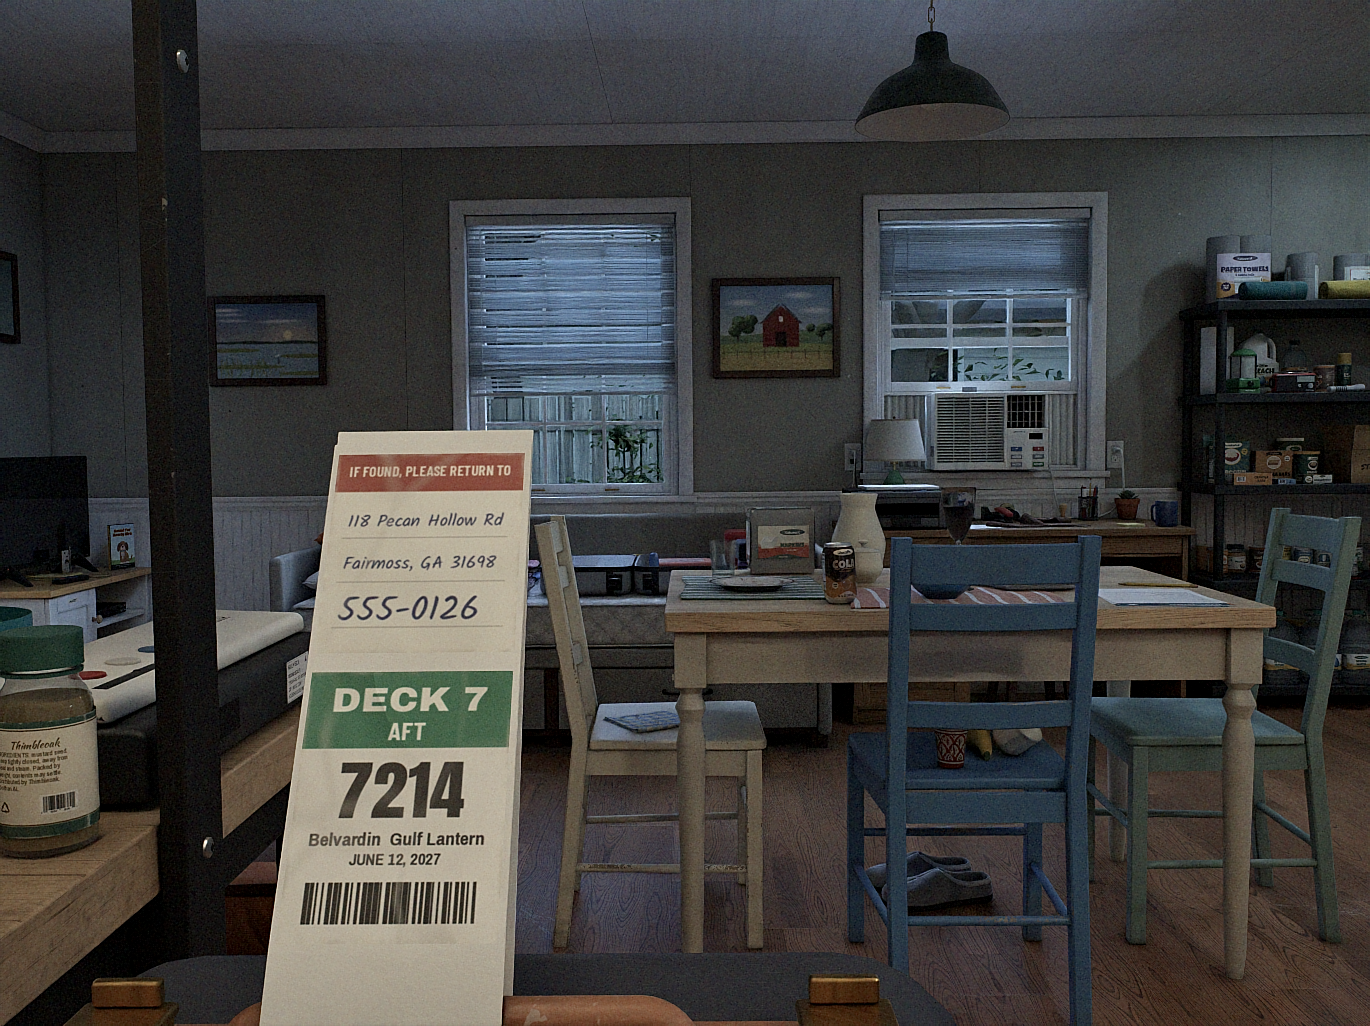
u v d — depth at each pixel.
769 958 0.449
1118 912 2.859
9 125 4.963
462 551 0.397
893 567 2.217
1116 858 3.200
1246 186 5.201
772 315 5.249
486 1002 0.339
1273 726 2.732
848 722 4.800
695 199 5.236
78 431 5.329
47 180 5.269
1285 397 4.843
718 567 4.528
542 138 5.206
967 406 5.138
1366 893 2.962
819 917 2.848
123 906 0.612
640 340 5.286
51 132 5.192
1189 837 3.387
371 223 5.260
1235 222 5.210
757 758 2.650
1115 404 5.261
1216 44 4.202
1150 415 5.262
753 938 2.673
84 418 5.325
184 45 0.654
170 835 0.649
